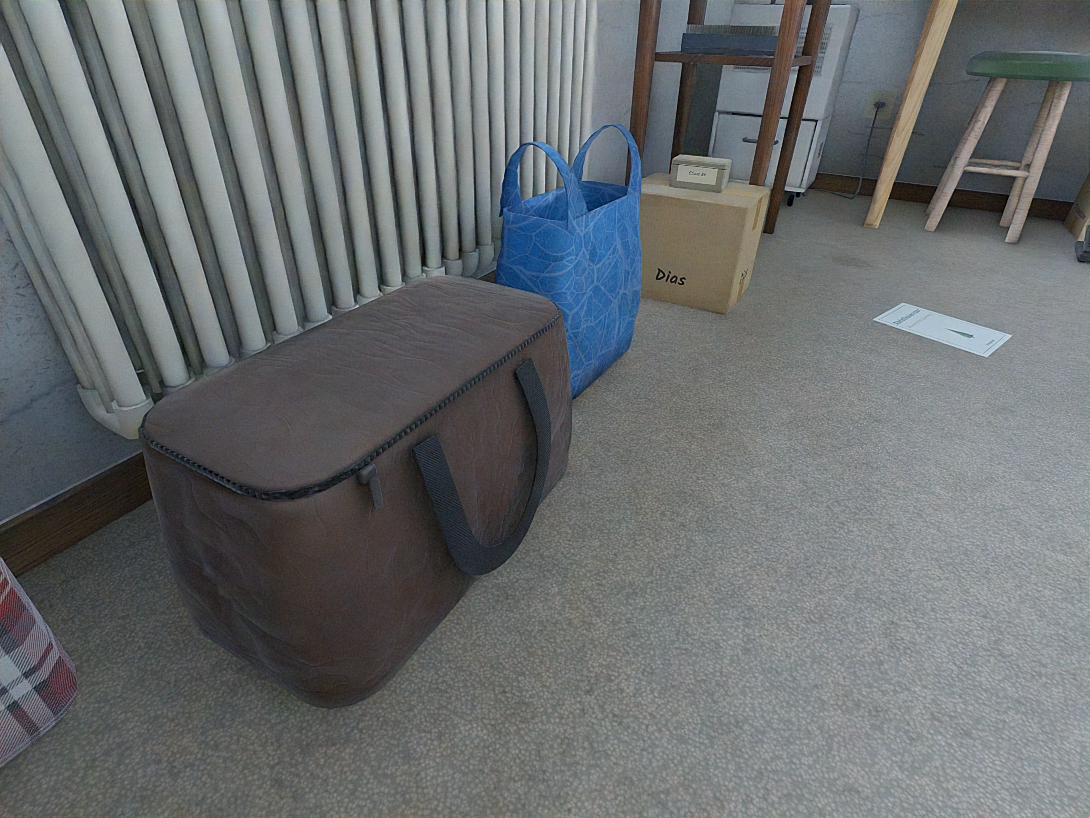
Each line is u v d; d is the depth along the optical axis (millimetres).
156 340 551
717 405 913
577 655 540
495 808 433
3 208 476
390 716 488
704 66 2032
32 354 564
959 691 520
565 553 646
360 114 713
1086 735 489
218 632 501
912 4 1881
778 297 1301
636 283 961
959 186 2037
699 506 716
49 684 450
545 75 986
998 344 1122
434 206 835
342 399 458
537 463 602
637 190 905
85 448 630
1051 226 1874
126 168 520
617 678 522
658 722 490
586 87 1131
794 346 1096
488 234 974
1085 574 639
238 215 619
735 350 1075
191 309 577
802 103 1531
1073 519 713
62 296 501
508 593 598
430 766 456
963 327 1185
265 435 420
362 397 461
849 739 482
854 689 519
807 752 472
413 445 460
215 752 461
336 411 445
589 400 916
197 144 532
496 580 612
